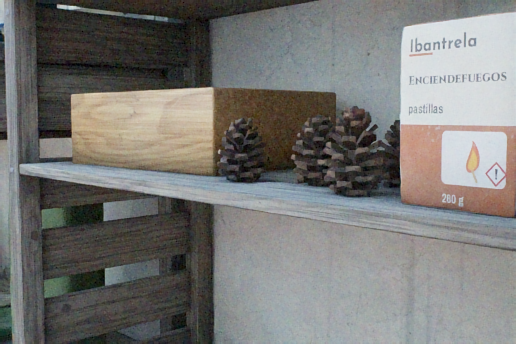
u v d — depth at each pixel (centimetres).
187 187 68.9
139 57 118.0
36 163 102.4
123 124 91.8
